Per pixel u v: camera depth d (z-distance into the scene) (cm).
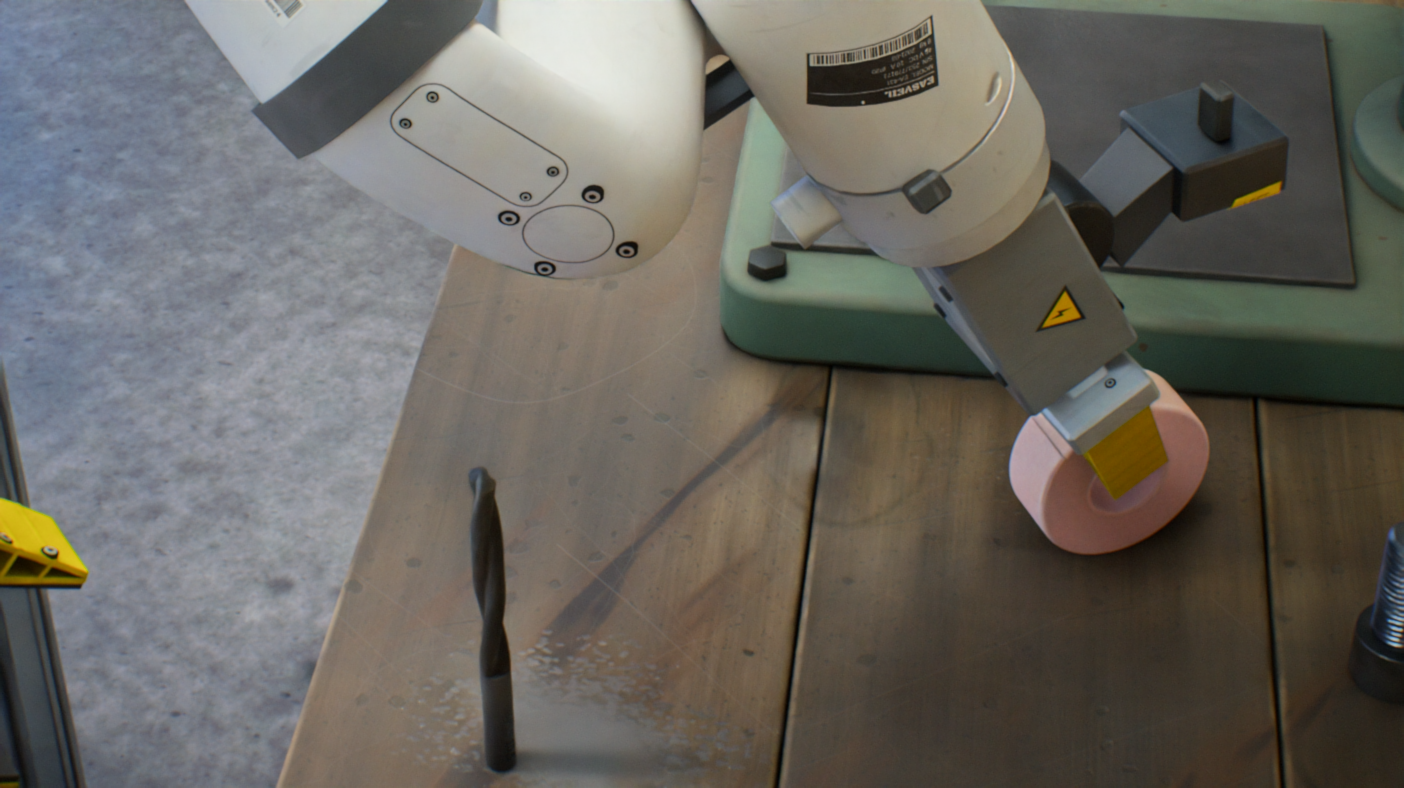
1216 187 89.9
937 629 95.9
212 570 223.1
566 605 97.1
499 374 107.9
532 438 104.7
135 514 228.8
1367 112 113.3
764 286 106.6
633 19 79.0
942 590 97.5
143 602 220.1
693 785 90.1
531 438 104.7
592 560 99.0
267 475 232.6
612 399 106.5
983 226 84.6
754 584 97.8
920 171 82.1
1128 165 90.8
